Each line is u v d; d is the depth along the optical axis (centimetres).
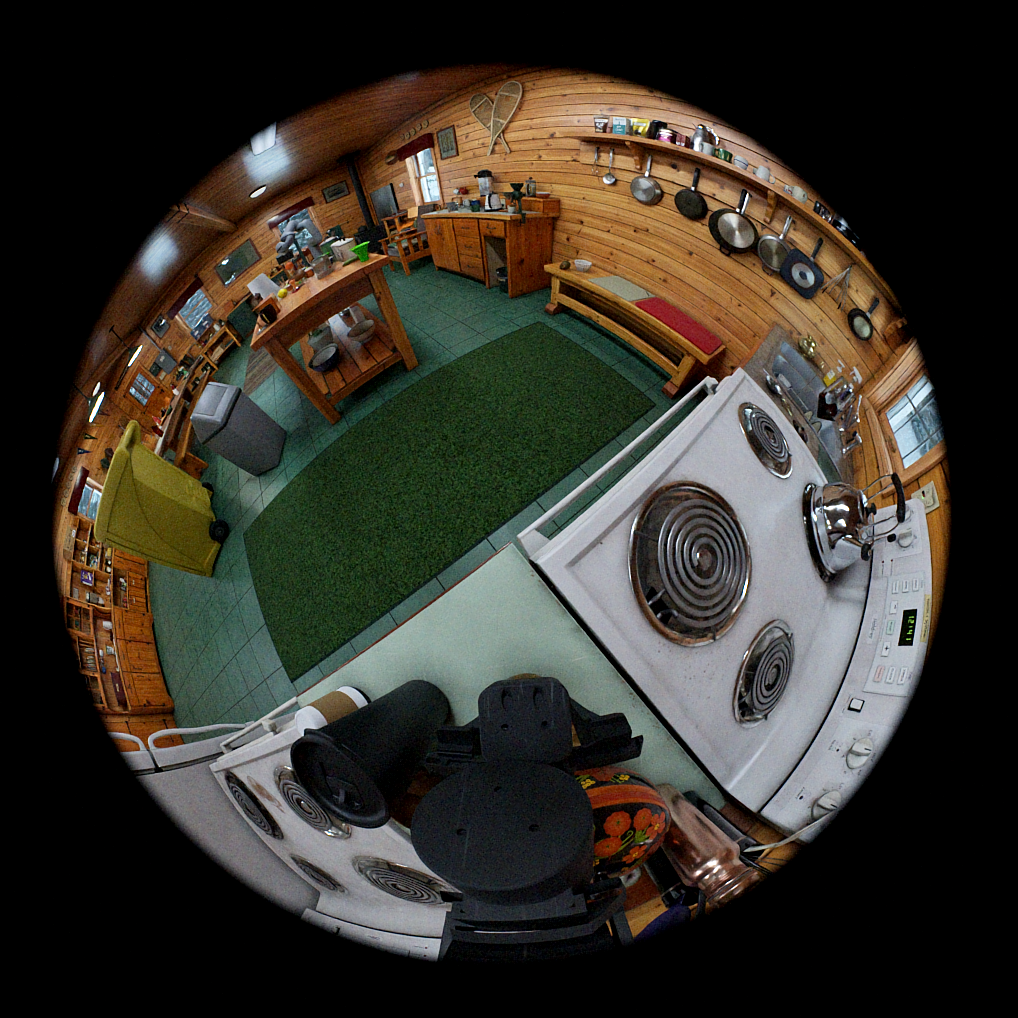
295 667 105.9
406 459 142.2
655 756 21.4
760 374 46.0
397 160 102.6
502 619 29.8
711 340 109.7
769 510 30.4
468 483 134.8
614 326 149.2
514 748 9.5
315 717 17.3
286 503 140.1
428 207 171.3
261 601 119.2
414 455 142.6
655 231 83.1
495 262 181.5
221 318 214.3
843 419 41.6
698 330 112.8
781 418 36.6
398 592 119.1
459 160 93.0
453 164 100.8
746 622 25.4
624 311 132.1
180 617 113.6
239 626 113.8
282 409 173.9
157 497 64.9
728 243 48.1
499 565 31.9
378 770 9.5
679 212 56.8
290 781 18.1
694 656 25.3
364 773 8.6
